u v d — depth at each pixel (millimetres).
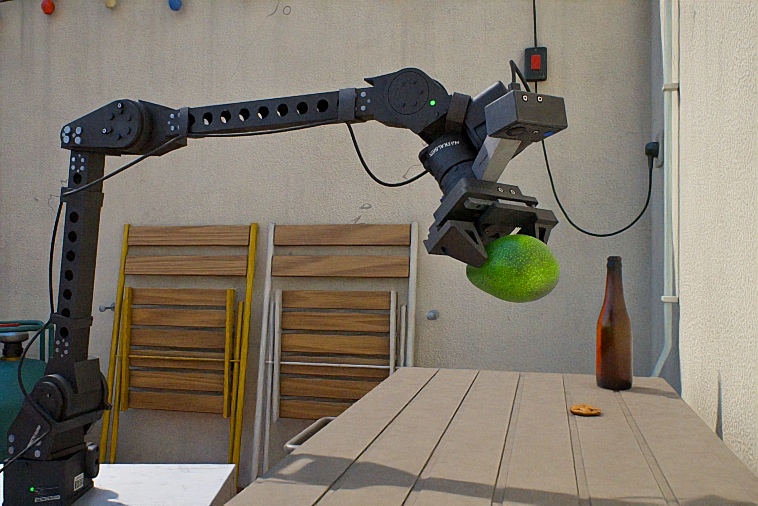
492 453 802
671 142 1457
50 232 2301
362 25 2041
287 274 2048
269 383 2008
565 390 1187
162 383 2107
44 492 951
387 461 770
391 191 2019
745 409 963
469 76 1965
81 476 1005
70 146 935
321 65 2072
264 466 1976
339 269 2012
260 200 2119
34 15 2318
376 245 2003
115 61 2243
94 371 990
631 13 1860
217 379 2064
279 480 704
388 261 1981
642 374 1851
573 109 1895
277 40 2106
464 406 1060
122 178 2235
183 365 2094
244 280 2131
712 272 1155
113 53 2244
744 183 969
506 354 1938
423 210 1996
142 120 899
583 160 1889
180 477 1087
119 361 2135
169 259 2151
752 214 931
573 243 1895
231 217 2142
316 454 796
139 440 2219
